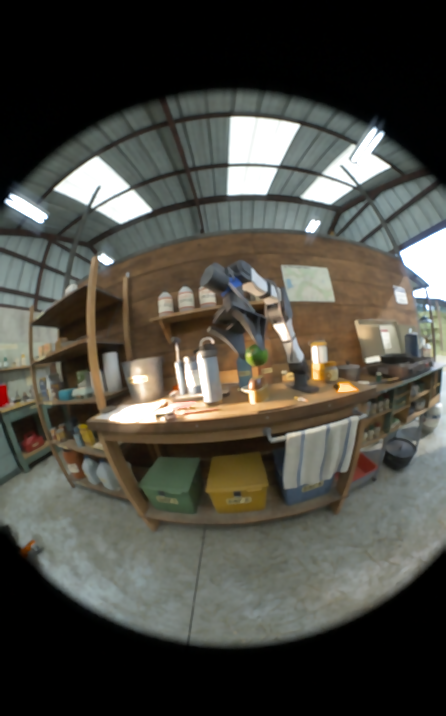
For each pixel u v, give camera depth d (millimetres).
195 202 2425
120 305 1060
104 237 2509
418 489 392
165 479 729
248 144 785
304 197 2210
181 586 267
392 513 385
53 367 1891
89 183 684
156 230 2966
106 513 685
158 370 857
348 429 465
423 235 680
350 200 1796
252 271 426
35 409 1116
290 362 686
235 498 654
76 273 2319
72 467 807
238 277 392
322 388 654
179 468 835
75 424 1010
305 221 3007
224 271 366
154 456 1137
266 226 3292
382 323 983
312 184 1656
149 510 675
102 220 1875
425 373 581
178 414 572
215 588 275
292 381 890
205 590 259
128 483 625
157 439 557
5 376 787
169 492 634
